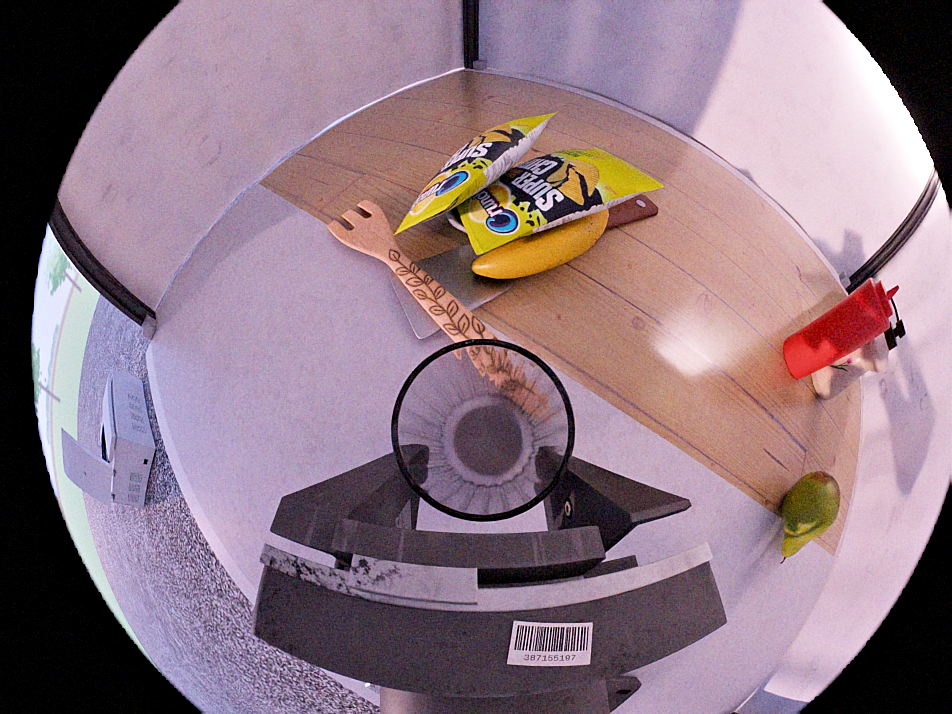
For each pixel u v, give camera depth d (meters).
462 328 0.195
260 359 0.201
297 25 0.142
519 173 0.206
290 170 0.320
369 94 0.399
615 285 0.238
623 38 0.300
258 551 0.135
